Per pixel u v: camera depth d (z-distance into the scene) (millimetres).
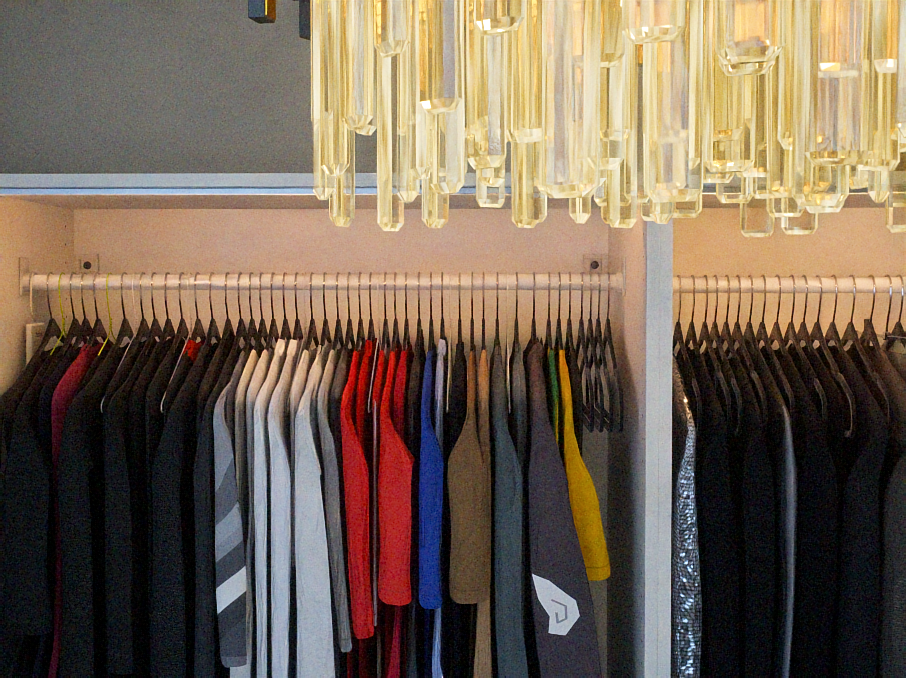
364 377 1998
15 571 1914
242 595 1890
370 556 2106
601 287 2142
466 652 2317
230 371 2041
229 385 1965
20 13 2446
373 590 1942
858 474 1882
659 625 1878
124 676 2033
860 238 2409
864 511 1889
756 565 1893
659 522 1873
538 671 2053
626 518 2116
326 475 1921
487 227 2424
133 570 1957
